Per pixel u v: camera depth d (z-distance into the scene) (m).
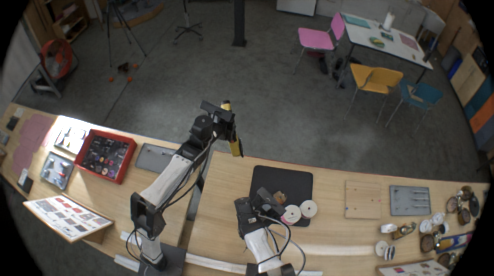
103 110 2.386
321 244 0.878
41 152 1.080
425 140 2.209
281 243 0.888
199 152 0.678
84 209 0.889
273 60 2.895
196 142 0.700
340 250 0.854
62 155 1.084
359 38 2.068
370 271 0.774
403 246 0.823
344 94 2.583
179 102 2.455
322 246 0.872
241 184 1.049
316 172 1.086
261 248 0.532
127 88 2.592
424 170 1.972
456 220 0.843
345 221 0.935
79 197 0.946
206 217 0.952
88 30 3.686
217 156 1.132
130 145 1.081
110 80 2.642
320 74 2.771
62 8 2.967
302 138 2.214
